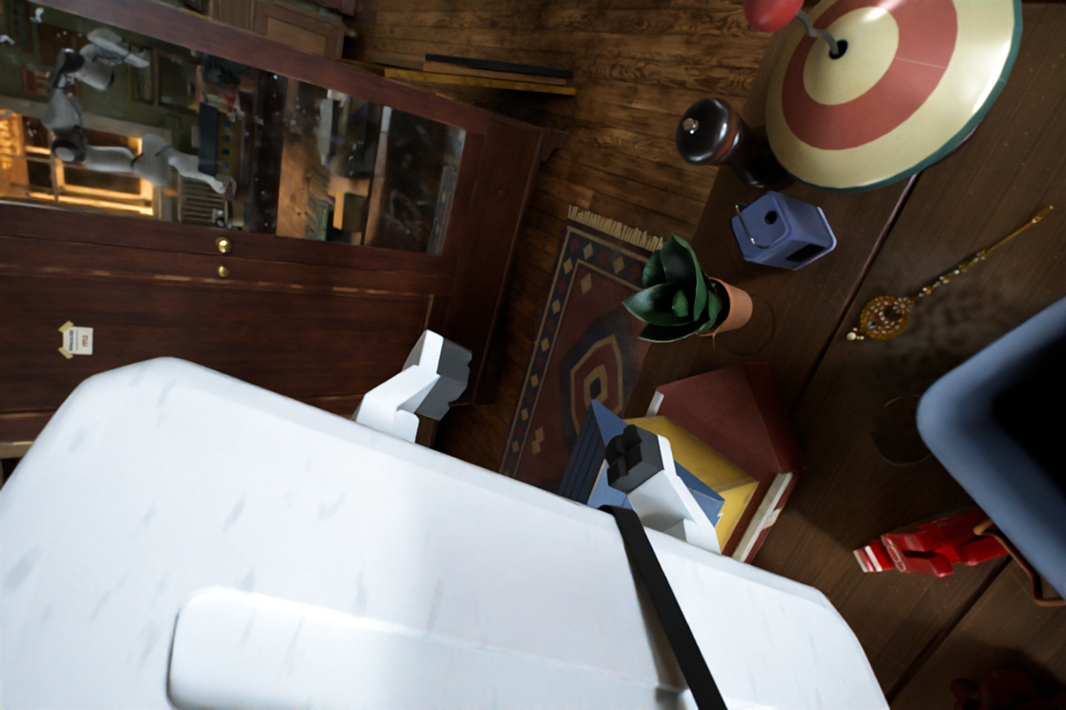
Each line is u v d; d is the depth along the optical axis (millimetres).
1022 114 392
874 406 476
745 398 518
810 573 526
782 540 547
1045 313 283
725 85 1406
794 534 537
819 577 519
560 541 118
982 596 422
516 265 2156
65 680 63
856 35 341
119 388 86
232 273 1470
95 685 64
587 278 1832
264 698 75
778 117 421
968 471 315
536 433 2089
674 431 577
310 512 91
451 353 149
